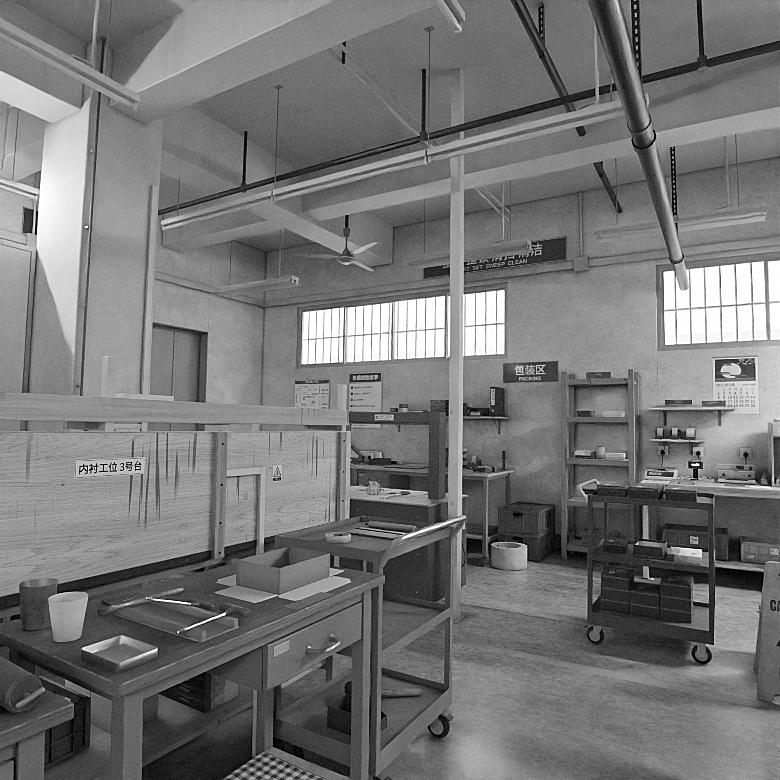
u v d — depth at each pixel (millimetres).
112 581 1632
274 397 7833
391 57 3739
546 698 2570
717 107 3681
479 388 6288
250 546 2063
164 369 6741
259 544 2083
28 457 1404
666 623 3094
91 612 1308
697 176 5280
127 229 3740
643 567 4659
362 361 7212
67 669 1031
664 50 3593
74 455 1507
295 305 7741
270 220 5555
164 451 1755
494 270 6282
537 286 6019
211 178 4601
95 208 3545
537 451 5911
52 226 3647
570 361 5793
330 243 6245
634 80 2097
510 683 2722
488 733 2267
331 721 1982
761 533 4847
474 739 2221
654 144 2579
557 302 5899
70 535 1492
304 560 1718
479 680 2752
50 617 1131
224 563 4599
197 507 1861
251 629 1228
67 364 3447
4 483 1353
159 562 1727
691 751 2131
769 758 2075
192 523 1841
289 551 1750
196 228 6277
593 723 2347
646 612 3210
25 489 1396
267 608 1371
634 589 3270
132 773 995
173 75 3314
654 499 3085
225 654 1203
